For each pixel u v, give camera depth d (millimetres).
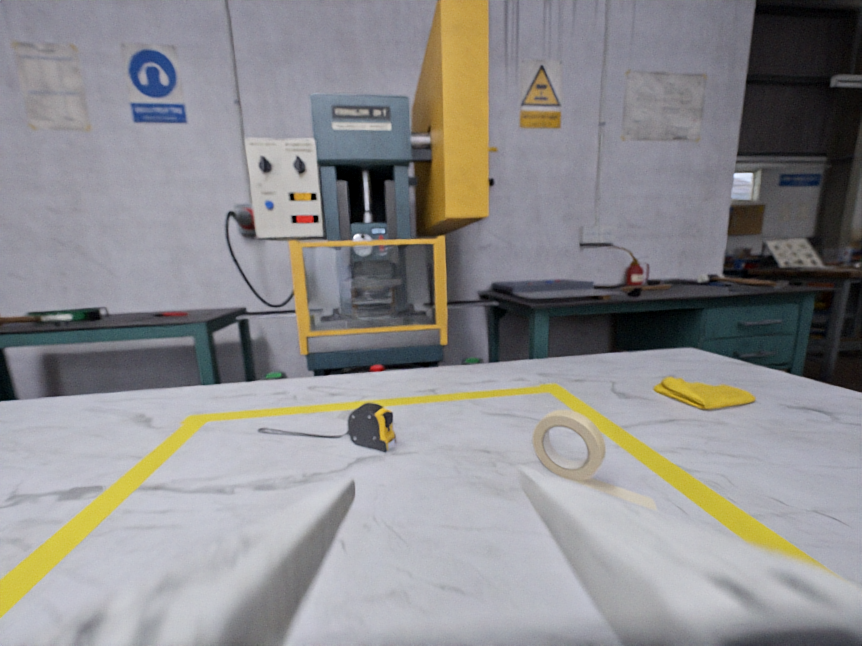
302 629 270
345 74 1466
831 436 515
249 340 1398
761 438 517
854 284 3429
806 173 5883
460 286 1698
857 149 5531
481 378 819
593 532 95
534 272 1737
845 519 358
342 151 980
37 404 756
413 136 1056
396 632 265
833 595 60
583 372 835
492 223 1664
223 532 371
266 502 416
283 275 1577
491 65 1538
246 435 583
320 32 1426
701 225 1815
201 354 1065
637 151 1697
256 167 949
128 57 1351
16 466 514
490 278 1712
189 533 372
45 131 1360
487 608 281
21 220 1403
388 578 310
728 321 1304
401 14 1454
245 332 1369
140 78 1369
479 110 870
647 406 638
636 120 1668
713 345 1314
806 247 3080
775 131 5819
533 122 1603
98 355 1532
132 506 418
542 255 1727
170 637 62
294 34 1415
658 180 1739
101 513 407
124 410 707
